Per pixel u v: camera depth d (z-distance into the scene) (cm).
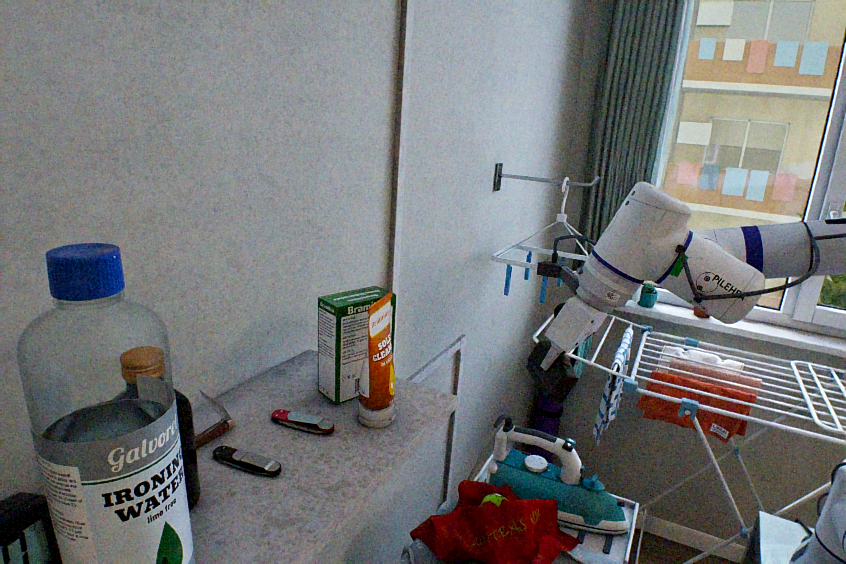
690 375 157.9
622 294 82.4
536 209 169.8
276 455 49.3
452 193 107.5
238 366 61.6
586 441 223.0
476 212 121.8
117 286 26.3
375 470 48.3
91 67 39.7
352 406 59.1
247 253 59.4
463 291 124.2
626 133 180.4
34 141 37.1
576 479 98.4
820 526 99.2
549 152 171.0
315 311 73.3
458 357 128.6
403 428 55.5
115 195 43.9
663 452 207.8
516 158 140.9
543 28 140.8
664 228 76.7
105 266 25.4
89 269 24.8
